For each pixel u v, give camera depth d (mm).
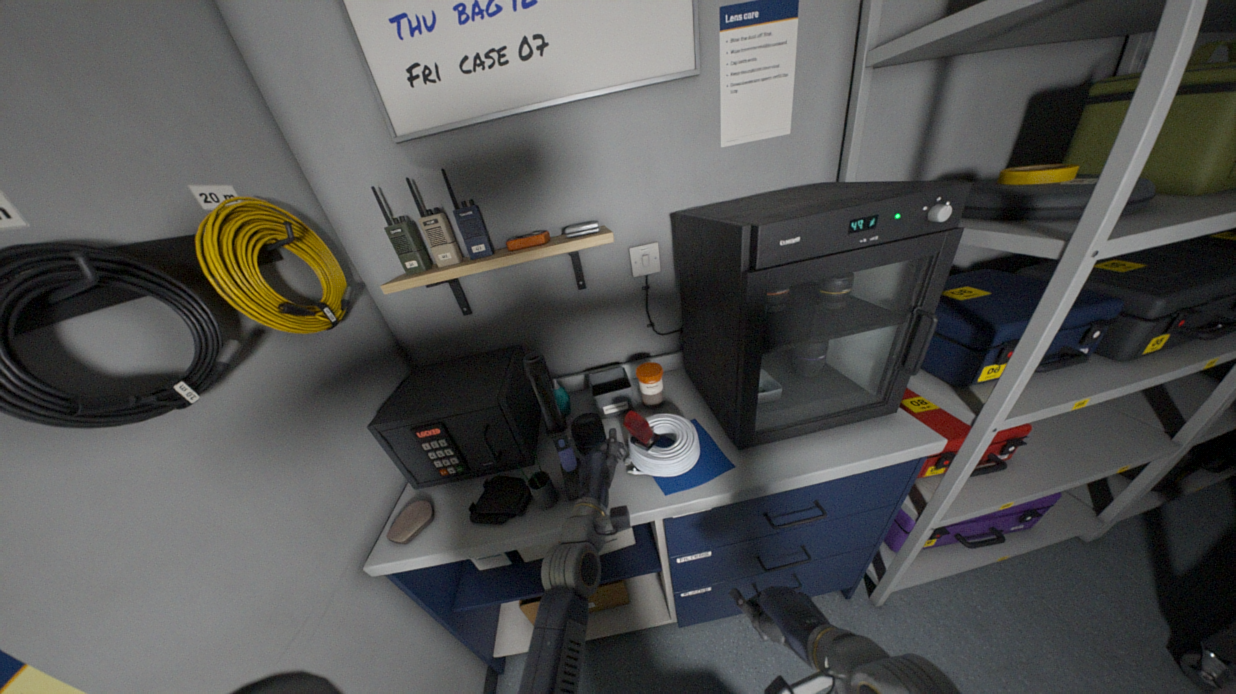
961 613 924
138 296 381
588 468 552
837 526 768
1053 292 453
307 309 579
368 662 597
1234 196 454
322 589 545
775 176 807
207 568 396
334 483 621
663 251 875
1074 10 445
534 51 631
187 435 409
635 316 964
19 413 255
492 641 1012
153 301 399
